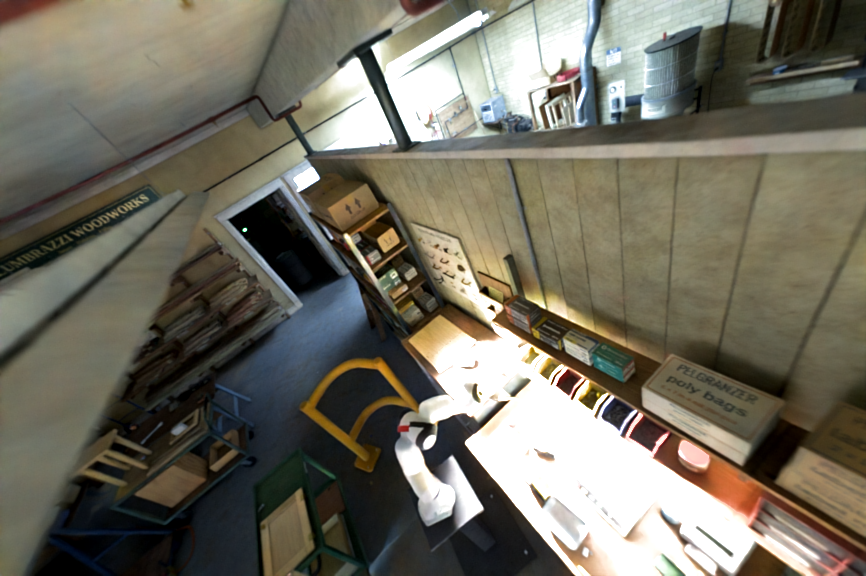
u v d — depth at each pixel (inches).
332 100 209.03
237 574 113.76
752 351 34.48
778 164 23.77
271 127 197.74
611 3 167.38
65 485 7.65
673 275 35.87
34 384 10.72
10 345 14.30
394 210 94.74
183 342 208.64
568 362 50.52
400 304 120.70
